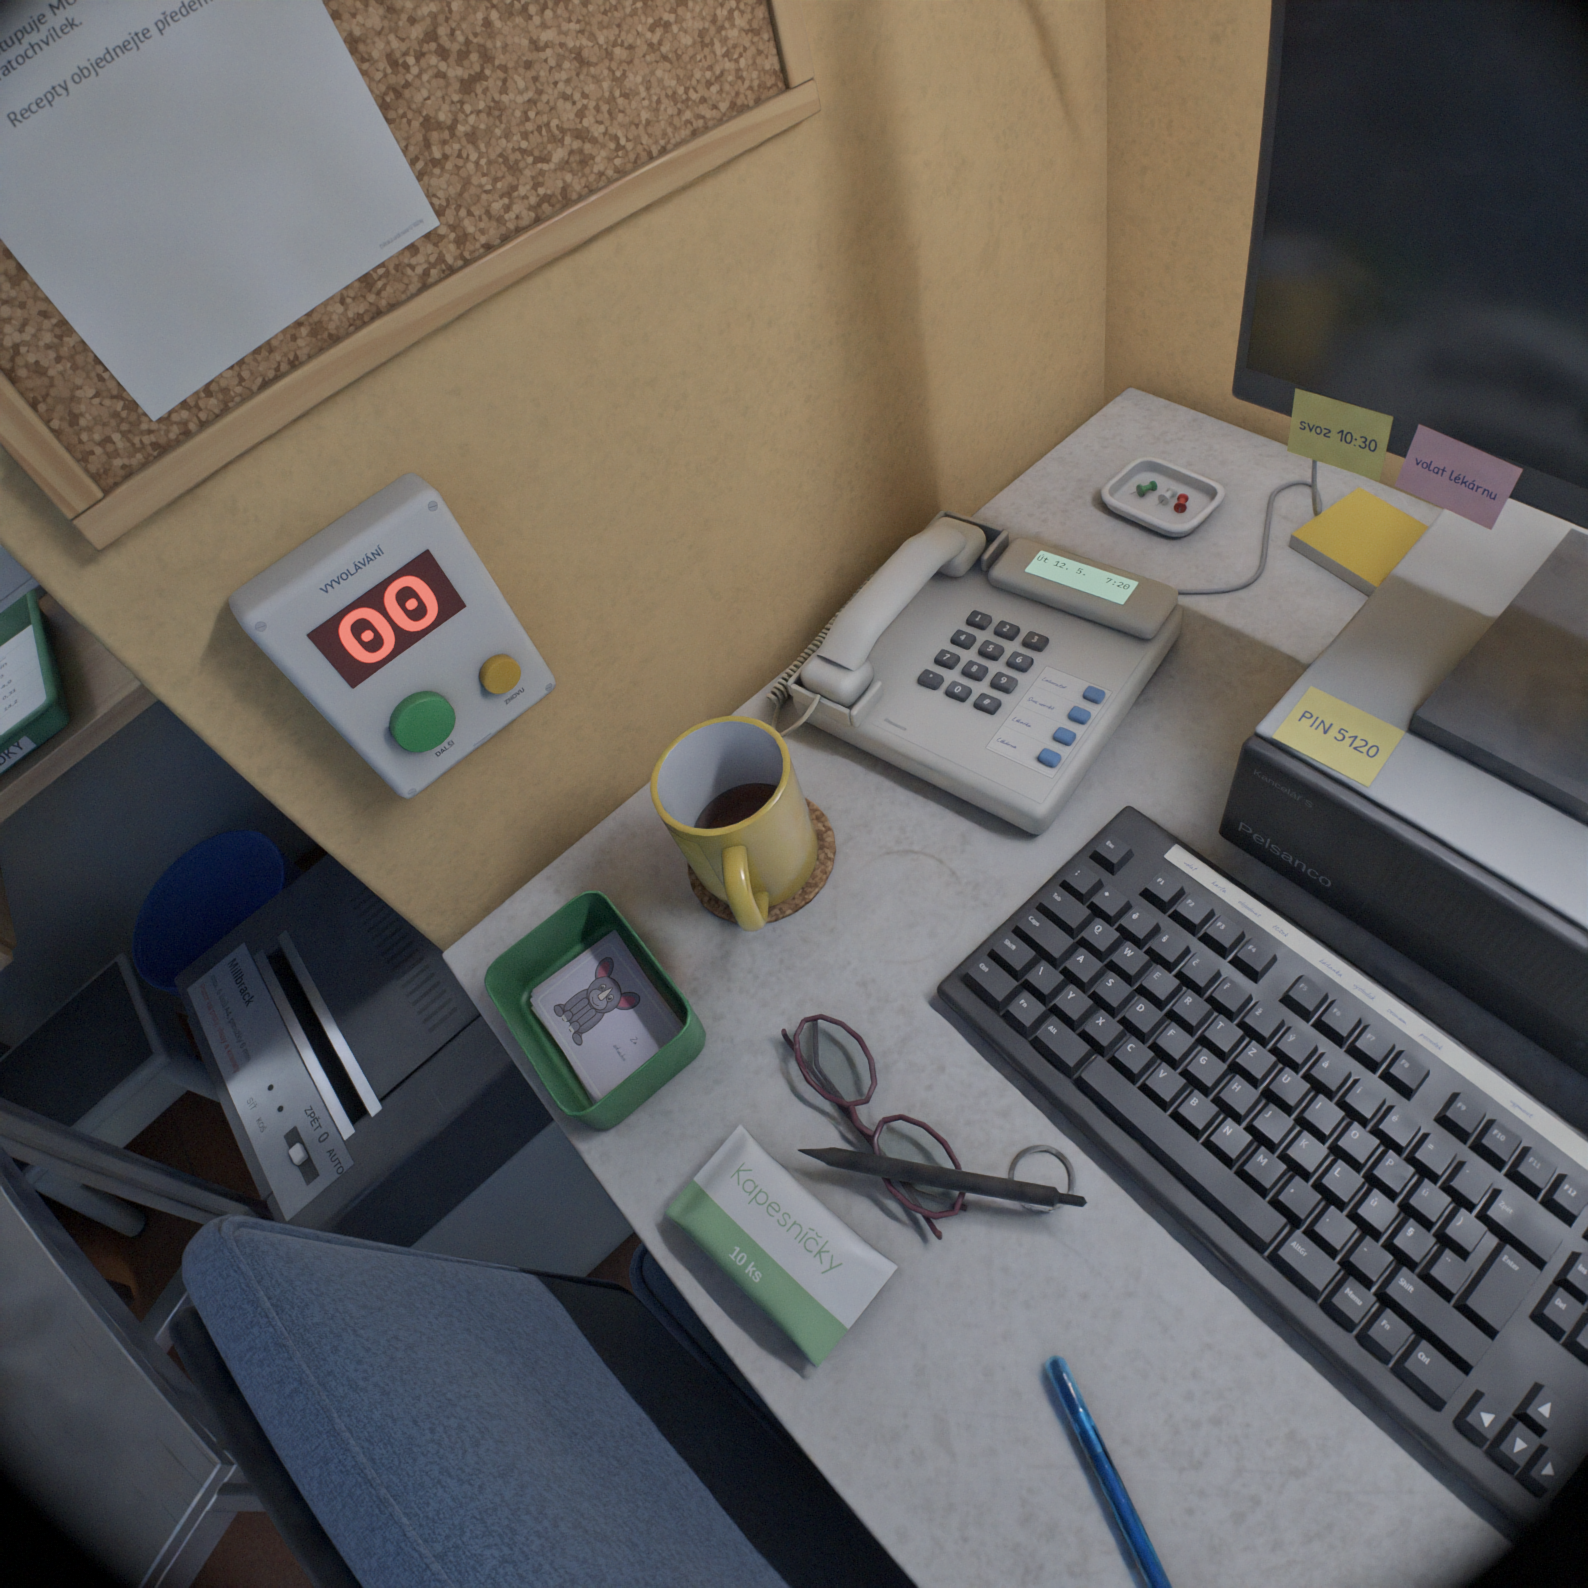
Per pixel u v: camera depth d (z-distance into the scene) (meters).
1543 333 0.343
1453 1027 0.439
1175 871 0.510
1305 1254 0.380
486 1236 0.918
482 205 0.404
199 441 0.372
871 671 0.598
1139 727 0.587
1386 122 0.335
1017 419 0.776
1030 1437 0.378
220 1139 1.356
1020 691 0.583
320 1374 0.318
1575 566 0.460
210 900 1.375
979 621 0.619
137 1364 0.570
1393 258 0.371
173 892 1.320
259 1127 0.808
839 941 0.542
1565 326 0.334
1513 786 0.410
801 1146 0.477
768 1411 0.638
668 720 0.681
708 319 0.528
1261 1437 0.358
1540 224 0.317
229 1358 0.317
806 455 0.636
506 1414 0.367
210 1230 0.352
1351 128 0.347
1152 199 0.674
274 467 0.414
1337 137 0.354
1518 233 0.326
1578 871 0.379
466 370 0.451
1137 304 0.750
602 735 0.644
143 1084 1.186
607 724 0.641
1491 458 0.395
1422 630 0.472
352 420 0.427
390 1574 0.263
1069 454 0.758
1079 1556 0.346
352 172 0.361
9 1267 0.627
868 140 0.534
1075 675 0.582
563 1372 0.458
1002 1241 0.430
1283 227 0.398
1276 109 0.364
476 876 0.633
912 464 0.715
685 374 0.538
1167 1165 0.421
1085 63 0.613
